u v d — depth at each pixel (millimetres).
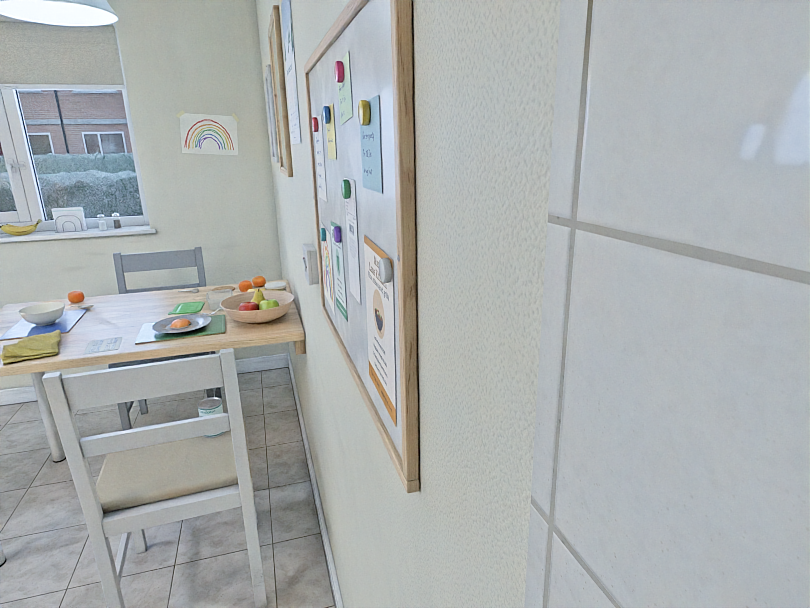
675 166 159
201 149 2869
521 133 258
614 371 197
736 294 143
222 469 1526
